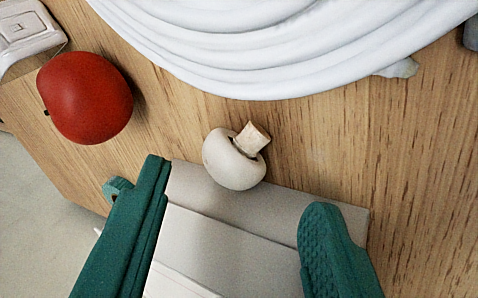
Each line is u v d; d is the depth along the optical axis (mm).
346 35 63
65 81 174
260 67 80
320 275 118
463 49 102
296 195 188
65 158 406
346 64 67
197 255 164
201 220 183
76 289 70
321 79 72
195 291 159
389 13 57
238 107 175
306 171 177
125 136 273
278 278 144
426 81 114
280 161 184
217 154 155
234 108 177
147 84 208
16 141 878
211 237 171
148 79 204
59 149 396
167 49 95
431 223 153
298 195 188
